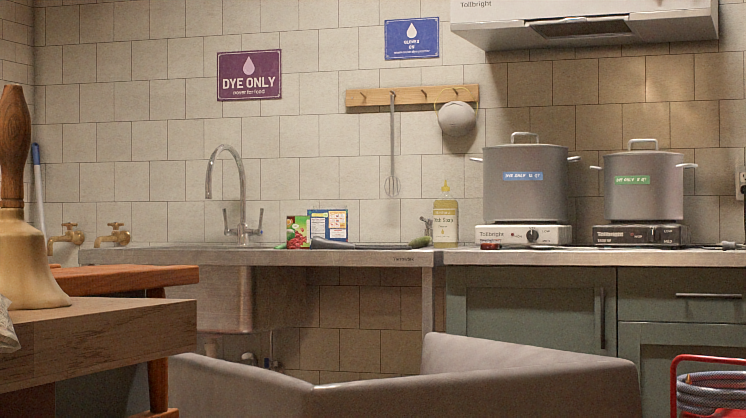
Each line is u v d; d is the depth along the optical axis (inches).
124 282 51.73
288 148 165.30
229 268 142.65
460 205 157.04
